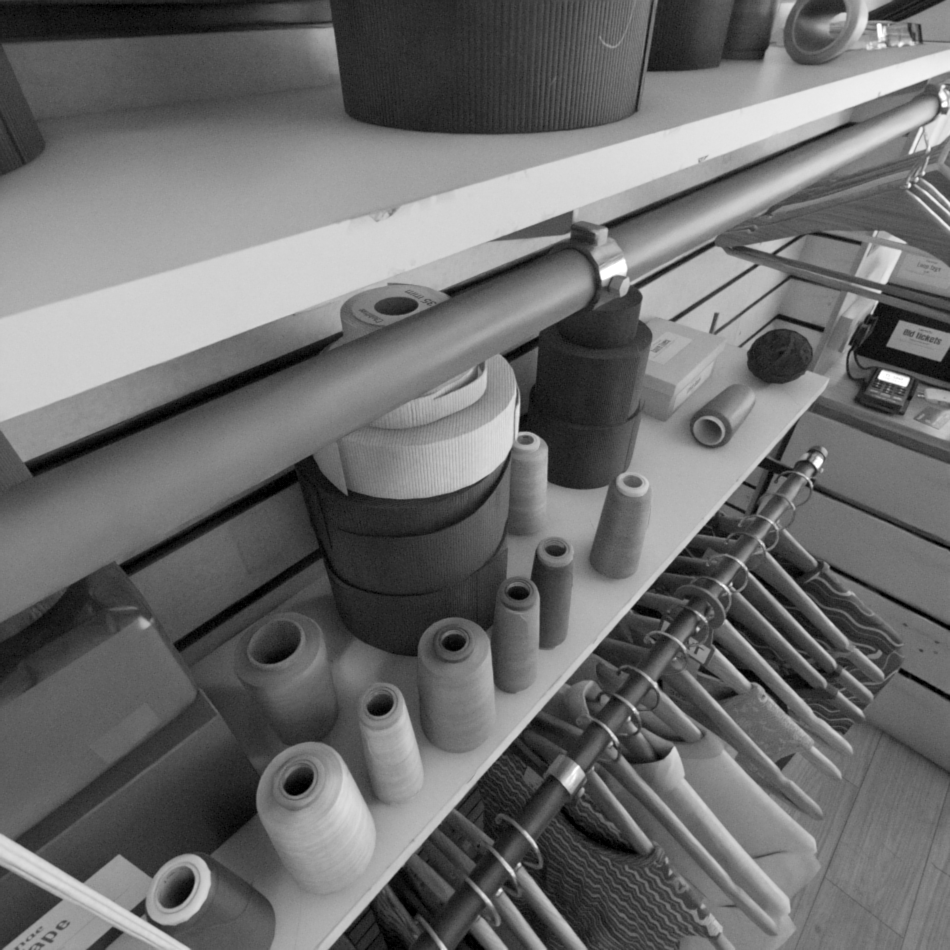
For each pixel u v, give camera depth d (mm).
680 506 623
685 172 725
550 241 584
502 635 413
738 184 305
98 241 133
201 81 301
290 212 150
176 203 156
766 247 1087
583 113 232
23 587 117
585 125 236
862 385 1359
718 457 688
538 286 208
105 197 161
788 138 923
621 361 544
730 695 766
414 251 164
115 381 337
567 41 213
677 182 722
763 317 1291
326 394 156
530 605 393
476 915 436
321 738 419
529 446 524
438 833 597
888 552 1428
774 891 594
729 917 671
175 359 357
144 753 301
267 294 137
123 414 349
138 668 272
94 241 133
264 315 139
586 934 866
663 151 238
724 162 793
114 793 287
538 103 222
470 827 589
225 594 477
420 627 452
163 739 307
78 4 254
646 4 230
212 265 125
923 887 1441
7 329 103
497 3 201
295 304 144
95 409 336
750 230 833
